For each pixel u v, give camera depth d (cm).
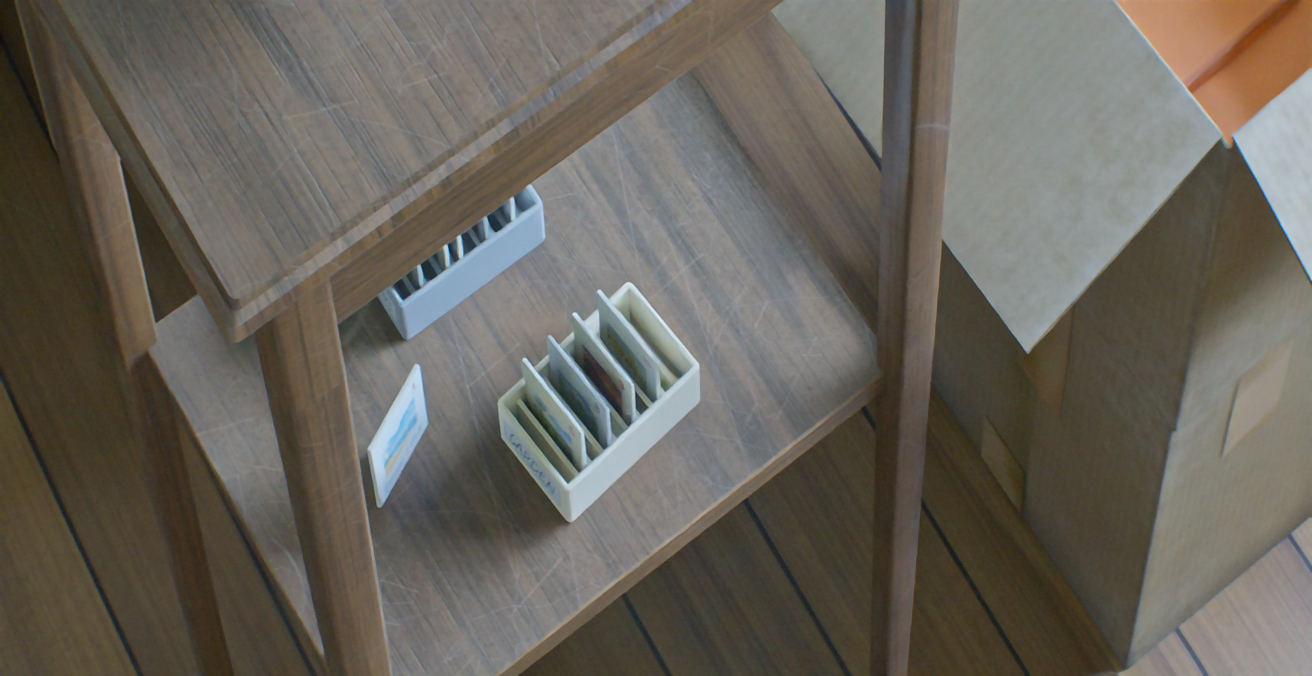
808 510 217.1
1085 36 169.7
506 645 162.4
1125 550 201.9
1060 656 211.3
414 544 165.3
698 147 176.3
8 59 236.9
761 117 232.3
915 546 182.8
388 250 128.8
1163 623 209.3
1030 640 212.0
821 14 175.5
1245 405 192.8
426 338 171.1
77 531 217.9
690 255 173.0
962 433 219.5
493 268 172.0
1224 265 174.9
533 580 164.1
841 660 211.7
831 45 174.8
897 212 157.1
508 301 172.0
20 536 217.9
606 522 165.5
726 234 173.6
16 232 229.6
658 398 166.0
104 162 158.3
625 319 168.8
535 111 122.9
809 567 215.1
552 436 165.8
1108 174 167.0
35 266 228.2
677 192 174.9
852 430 219.9
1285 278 182.7
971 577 214.3
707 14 133.4
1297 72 194.8
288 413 131.0
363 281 129.0
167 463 179.9
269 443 168.3
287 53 124.0
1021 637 212.1
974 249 168.4
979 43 171.7
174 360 170.9
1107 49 169.0
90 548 217.3
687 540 166.2
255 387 169.9
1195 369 181.9
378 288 130.1
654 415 165.5
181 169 121.6
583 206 174.7
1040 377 202.5
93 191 159.2
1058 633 212.1
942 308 213.5
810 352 170.0
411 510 166.2
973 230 168.8
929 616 213.1
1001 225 168.3
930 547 215.5
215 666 198.5
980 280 167.8
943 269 210.3
